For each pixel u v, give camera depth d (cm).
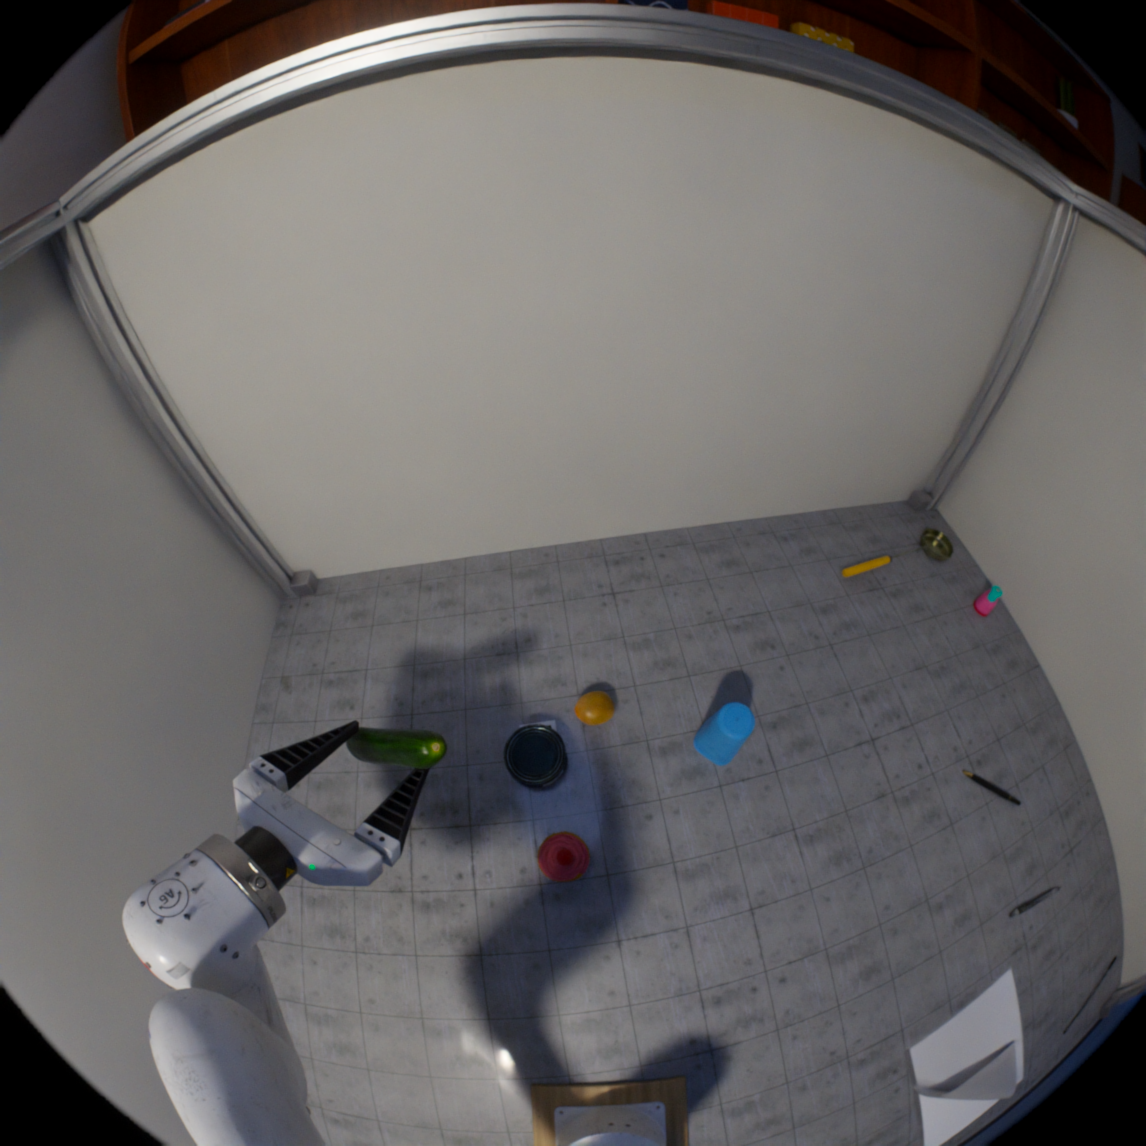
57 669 26.9
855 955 37.0
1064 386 45.9
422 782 36.5
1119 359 32.8
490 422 59.9
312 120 26.3
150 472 44.7
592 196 38.3
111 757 31.6
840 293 48.9
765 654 66.3
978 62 27.3
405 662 68.1
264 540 67.9
